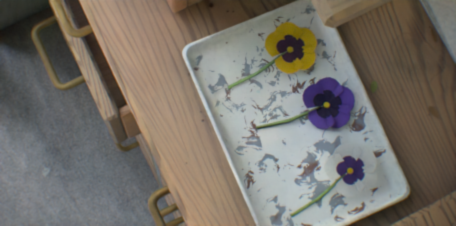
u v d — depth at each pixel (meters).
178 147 0.741
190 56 0.752
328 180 0.735
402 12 0.775
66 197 1.639
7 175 1.645
